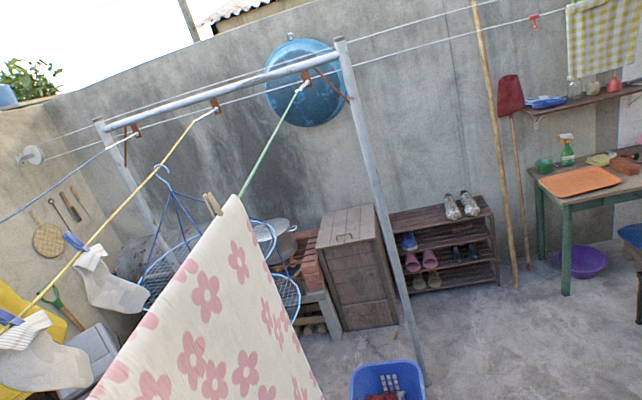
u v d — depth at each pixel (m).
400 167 2.557
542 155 2.413
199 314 0.425
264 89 2.377
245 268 0.548
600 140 2.321
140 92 2.509
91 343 2.009
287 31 2.240
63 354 0.647
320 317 2.629
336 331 2.543
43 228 2.410
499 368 2.018
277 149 2.593
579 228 2.620
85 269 0.740
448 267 2.558
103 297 0.796
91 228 2.849
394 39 2.198
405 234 2.592
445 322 2.444
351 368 2.332
